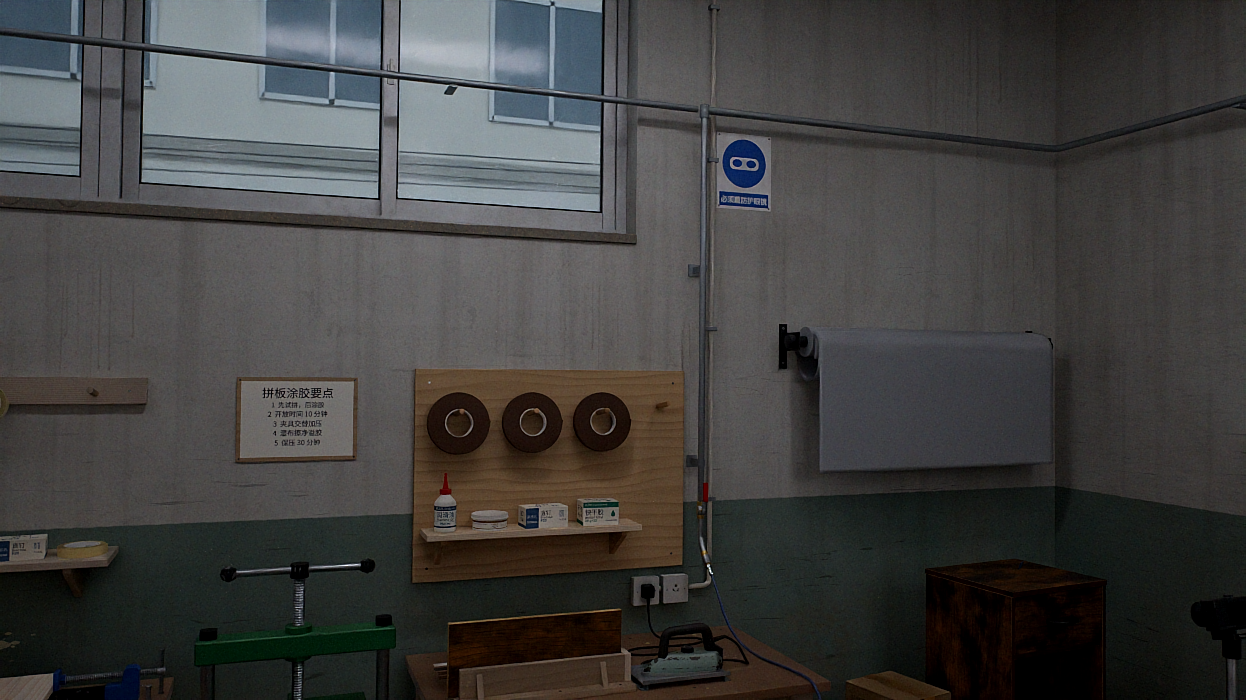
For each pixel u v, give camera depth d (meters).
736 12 3.208
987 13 3.571
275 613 2.680
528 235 2.936
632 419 3.039
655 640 2.946
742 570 3.185
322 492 2.728
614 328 3.041
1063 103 3.643
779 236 3.252
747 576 3.191
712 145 3.148
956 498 3.490
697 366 3.139
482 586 2.883
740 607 3.181
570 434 2.967
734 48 3.203
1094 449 3.478
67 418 2.510
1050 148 3.555
